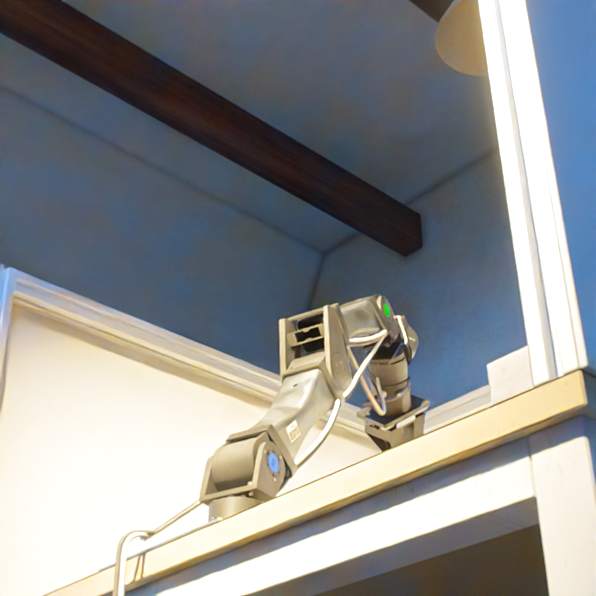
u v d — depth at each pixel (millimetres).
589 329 736
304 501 889
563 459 713
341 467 2093
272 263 4540
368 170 4206
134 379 1818
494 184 4034
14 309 1704
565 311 743
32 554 1552
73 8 3333
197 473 1831
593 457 701
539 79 851
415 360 4024
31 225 3850
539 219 793
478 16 2544
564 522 695
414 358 4033
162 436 1810
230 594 938
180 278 4251
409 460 810
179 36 3572
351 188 4031
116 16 3492
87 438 1702
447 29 2482
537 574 1033
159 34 3563
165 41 3591
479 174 4118
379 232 4129
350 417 2110
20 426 1625
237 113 3717
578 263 766
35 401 1662
